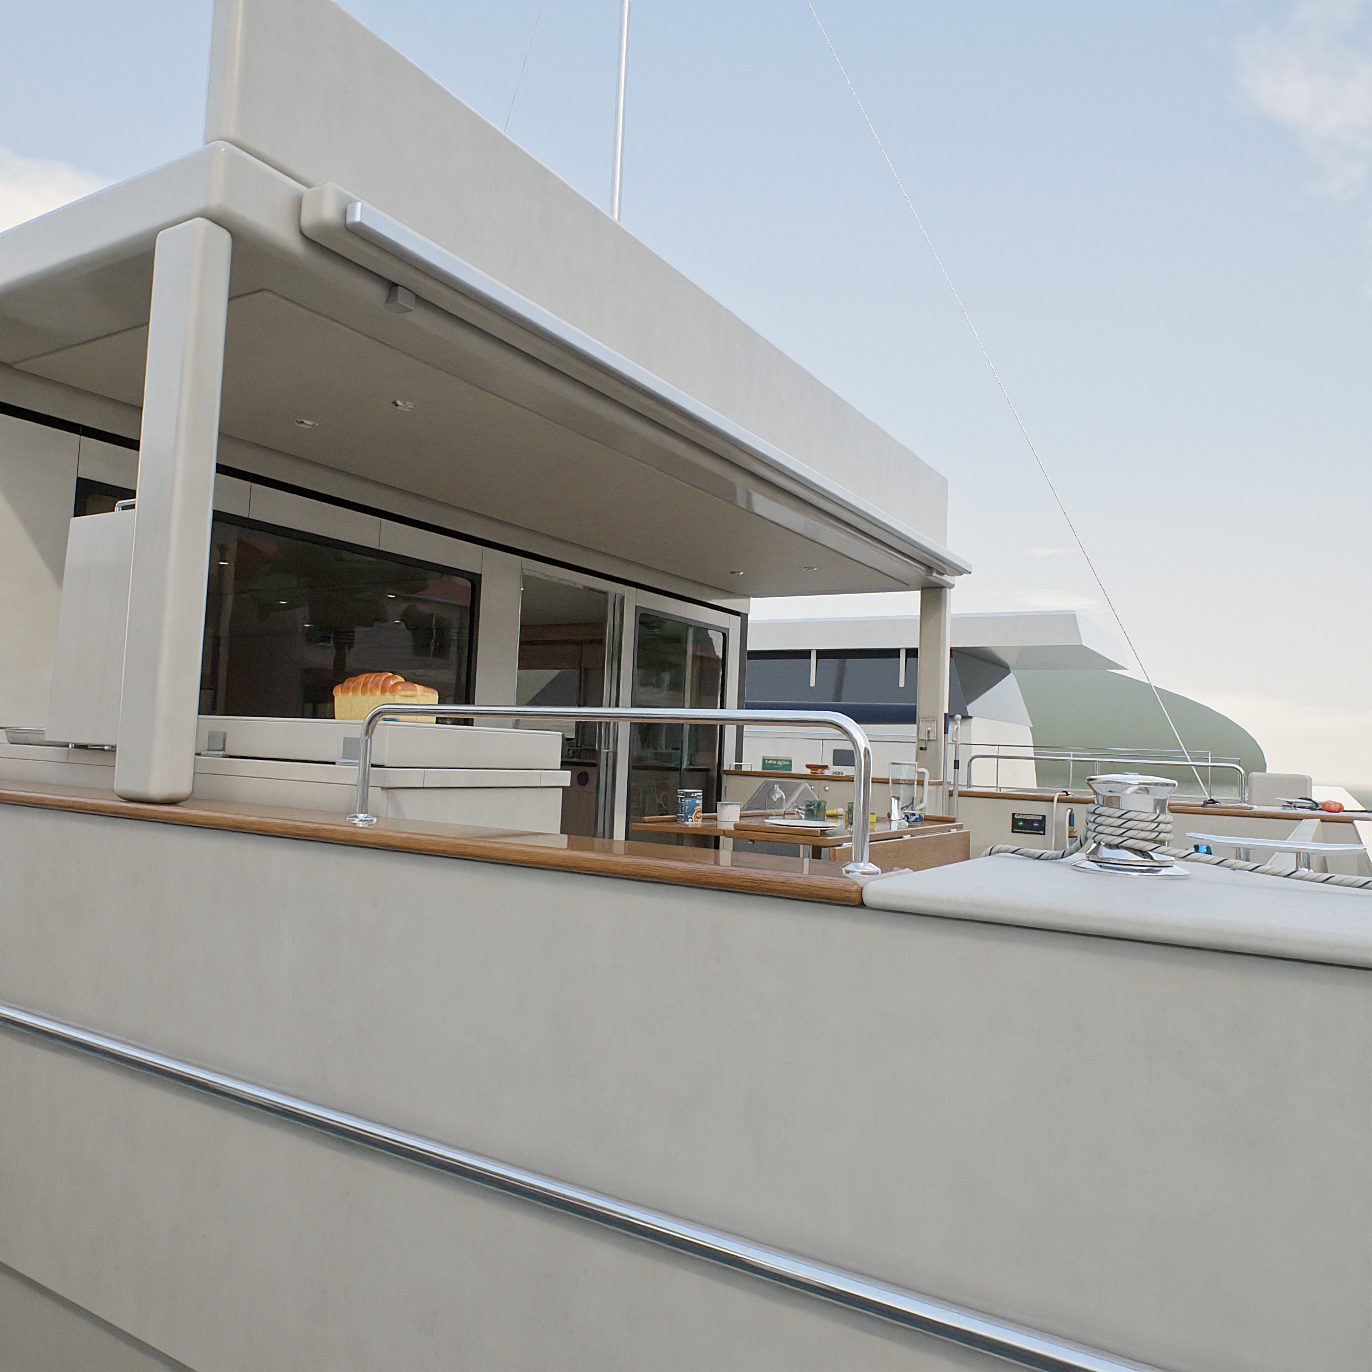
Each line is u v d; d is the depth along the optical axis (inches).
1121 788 65.28
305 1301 76.38
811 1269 55.49
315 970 78.51
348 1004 76.44
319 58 104.63
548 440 154.48
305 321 114.08
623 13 523.62
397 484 185.12
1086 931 49.96
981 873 62.50
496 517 208.53
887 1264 54.53
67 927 95.95
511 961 68.93
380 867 75.74
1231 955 47.43
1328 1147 45.06
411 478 180.44
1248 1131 46.63
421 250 104.31
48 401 137.98
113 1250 88.68
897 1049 55.13
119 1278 87.96
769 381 187.84
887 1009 55.57
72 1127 93.13
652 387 139.60
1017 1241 51.31
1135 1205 48.74
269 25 99.73
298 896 80.09
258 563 236.31
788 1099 58.09
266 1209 79.28
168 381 92.80
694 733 301.74
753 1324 58.14
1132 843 64.66
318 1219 76.33
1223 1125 47.15
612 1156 63.73
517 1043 68.15
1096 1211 49.58
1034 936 51.92
